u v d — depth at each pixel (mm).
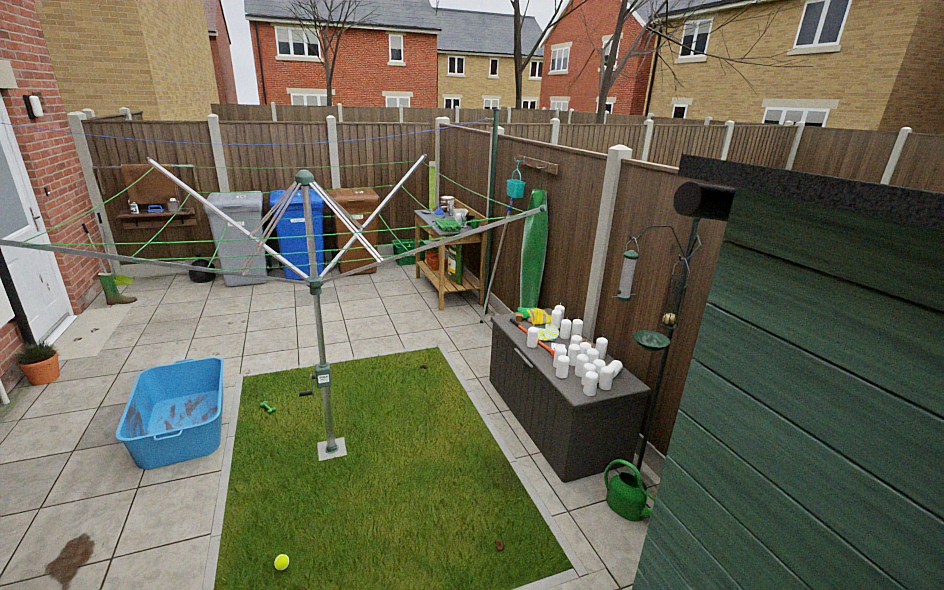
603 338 2941
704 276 2338
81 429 3062
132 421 2869
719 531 856
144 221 5412
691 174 722
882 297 576
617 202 2910
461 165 5496
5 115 3838
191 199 5487
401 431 3121
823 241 634
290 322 4566
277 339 4244
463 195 5542
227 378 3647
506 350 3304
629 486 2466
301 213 5205
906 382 561
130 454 2701
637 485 2563
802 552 709
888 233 563
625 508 2491
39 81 4322
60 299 4421
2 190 3741
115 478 2683
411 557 2270
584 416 2571
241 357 3941
